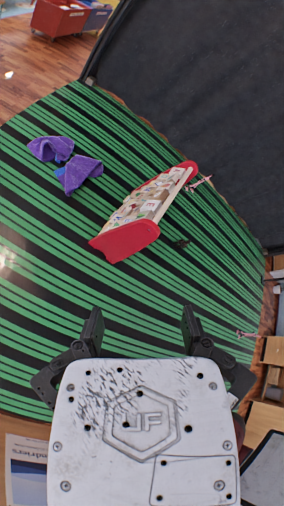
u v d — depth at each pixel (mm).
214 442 58
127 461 51
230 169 939
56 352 452
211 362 101
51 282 487
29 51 1276
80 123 625
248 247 1207
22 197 473
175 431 64
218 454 52
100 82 694
